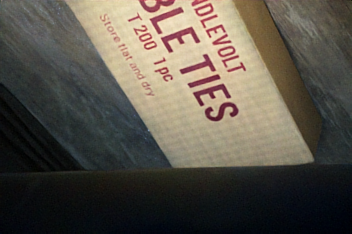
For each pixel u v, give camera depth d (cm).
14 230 6.3
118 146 46.1
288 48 36.9
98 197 6.6
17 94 46.0
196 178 7.0
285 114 34.8
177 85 35.9
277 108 34.7
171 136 38.4
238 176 7.0
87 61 42.1
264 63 33.4
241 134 36.6
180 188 6.8
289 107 34.9
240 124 36.2
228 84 34.8
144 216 6.4
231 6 31.8
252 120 35.8
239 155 37.6
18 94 45.9
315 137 37.3
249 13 33.2
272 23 35.7
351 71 36.6
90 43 41.1
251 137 36.5
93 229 6.2
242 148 37.2
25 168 44.3
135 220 6.3
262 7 35.0
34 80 44.6
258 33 33.6
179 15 33.1
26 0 40.6
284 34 36.5
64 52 42.2
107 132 45.6
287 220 6.3
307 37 36.1
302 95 37.1
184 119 37.3
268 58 34.0
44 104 45.8
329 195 6.6
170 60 35.0
